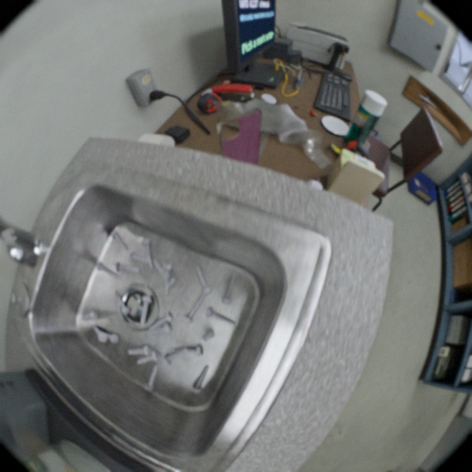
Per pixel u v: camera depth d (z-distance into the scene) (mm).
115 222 349
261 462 113
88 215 286
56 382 146
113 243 350
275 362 161
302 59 666
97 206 294
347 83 586
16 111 117
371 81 812
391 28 301
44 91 152
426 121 404
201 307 301
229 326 288
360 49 626
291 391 150
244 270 315
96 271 331
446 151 787
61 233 238
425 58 296
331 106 496
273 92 559
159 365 268
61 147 262
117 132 395
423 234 1071
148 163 258
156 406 217
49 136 221
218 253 301
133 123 430
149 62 345
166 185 236
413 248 1044
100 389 186
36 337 177
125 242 348
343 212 213
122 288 317
